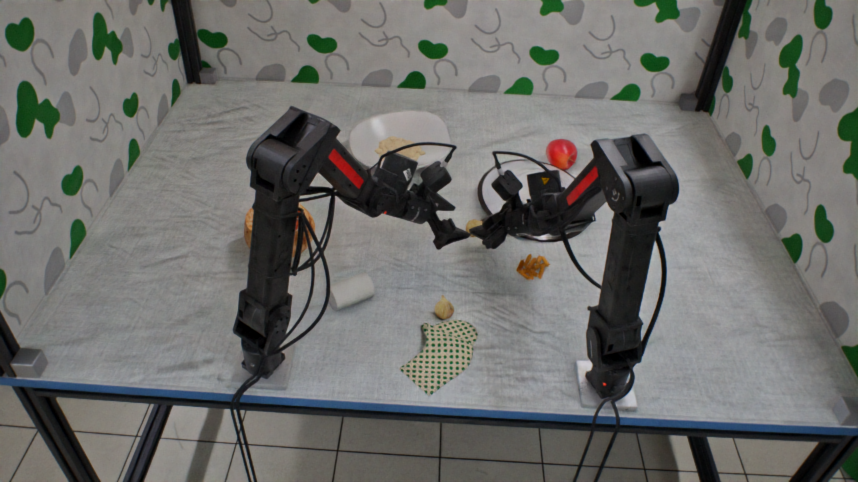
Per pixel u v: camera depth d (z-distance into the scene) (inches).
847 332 47.39
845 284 47.97
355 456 75.45
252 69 75.31
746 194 62.47
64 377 43.52
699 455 67.25
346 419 79.19
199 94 73.30
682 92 74.68
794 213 55.47
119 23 57.95
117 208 57.39
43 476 71.84
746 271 54.08
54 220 49.63
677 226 58.31
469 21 70.54
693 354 47.08
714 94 72.99
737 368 46.22
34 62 45.81
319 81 75.93
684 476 74.85
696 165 65.97
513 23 70.46
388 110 71.99
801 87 55.31
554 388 44.40
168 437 76.32
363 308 49.40
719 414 43.20
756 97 63.22
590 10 69.13
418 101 73.76
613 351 41.36
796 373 46.03
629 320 40.50
